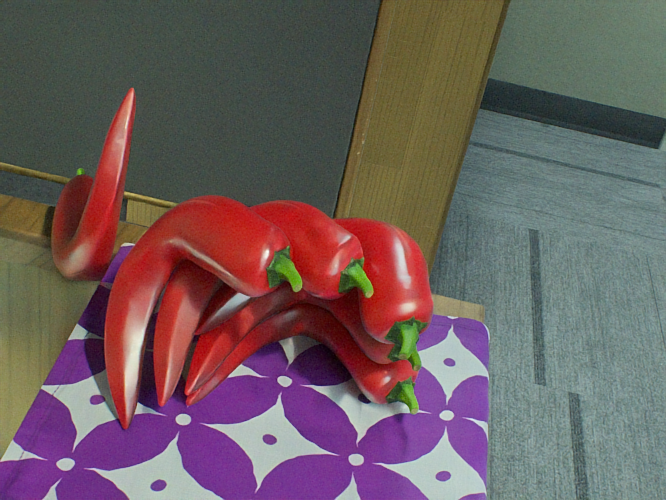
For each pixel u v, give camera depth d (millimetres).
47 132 750
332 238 553
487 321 2286
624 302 2445
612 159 3045
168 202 769
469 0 1611
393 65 1690
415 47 1667
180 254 571
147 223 1939
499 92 3130
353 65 686
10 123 750
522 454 1963
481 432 612
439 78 1692
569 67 3058
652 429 2091
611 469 1974
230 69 701
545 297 2402
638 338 2338
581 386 2161
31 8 696
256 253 531
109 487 531
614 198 2853
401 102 1726
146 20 689
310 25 675
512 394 2100
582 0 2939
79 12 692
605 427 2070
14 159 767
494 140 3006
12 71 725
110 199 589
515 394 2102
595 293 2454
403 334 542
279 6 670
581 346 2274
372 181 1820
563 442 2011
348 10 665
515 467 1932
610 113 3119
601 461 1987
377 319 545
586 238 2652
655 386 2207
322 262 546
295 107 710
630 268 2573
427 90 1707
